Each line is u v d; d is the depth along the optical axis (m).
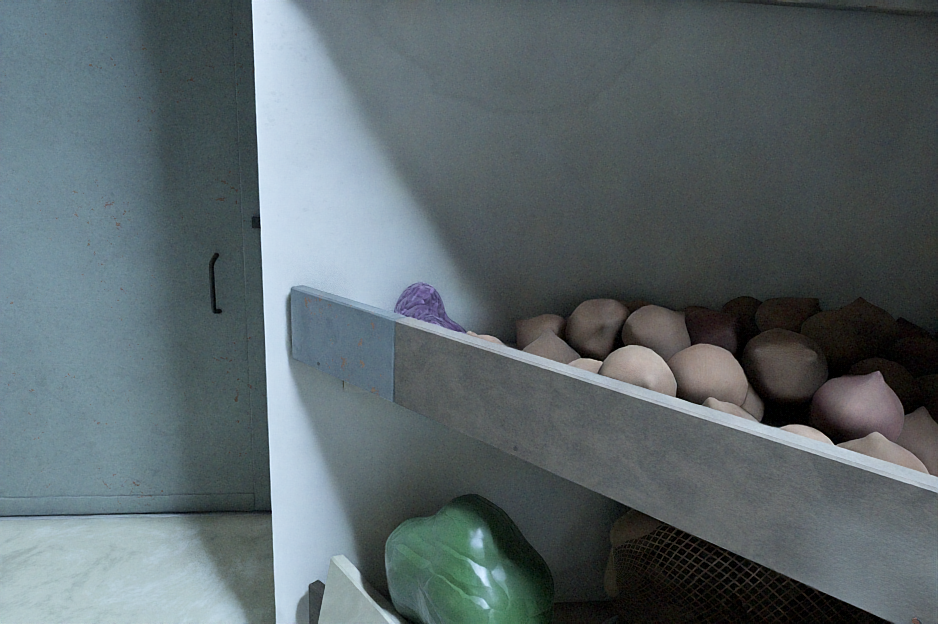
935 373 0.662
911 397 0.606
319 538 0.920
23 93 1.129
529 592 0.659
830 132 0.850
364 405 0.877
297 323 0.814
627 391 0.505
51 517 1.328
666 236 0.862
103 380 1.269
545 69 0.793
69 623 1.045
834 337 0.655
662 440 0.489
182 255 1.225
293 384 0.859
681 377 0.550
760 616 0.796
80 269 1.212
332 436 0.883
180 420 1.306
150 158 1.177
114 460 1.312
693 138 0.833
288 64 0.761
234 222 1.220
